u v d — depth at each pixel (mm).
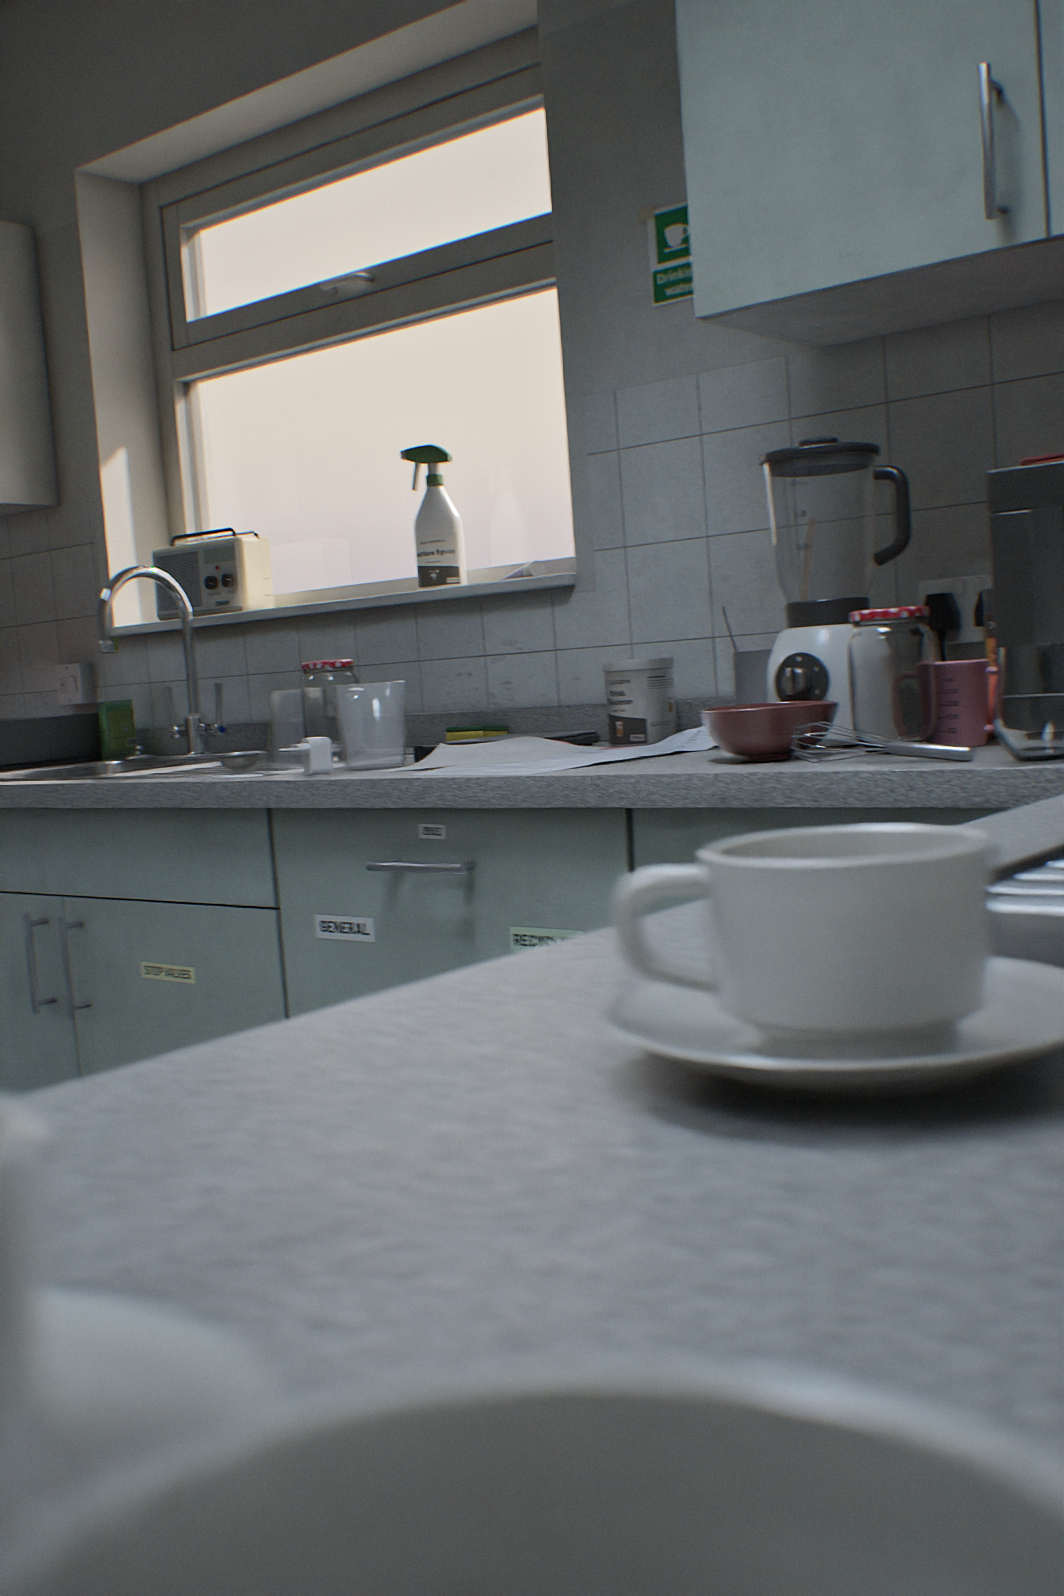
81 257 3209
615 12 2350
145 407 3332
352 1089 475
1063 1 1635
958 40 1709
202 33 2913
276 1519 128
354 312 2967
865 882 418
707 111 1913
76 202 3200
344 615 2848
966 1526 119
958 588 2074
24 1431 203
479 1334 292
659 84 2317
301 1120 445
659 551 2408
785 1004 430
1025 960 531
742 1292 302
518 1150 403
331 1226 356
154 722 3223
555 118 2439
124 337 3289
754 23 1860
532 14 2594
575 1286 311
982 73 1655
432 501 2773
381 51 2703
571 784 1788
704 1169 377
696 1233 335
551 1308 301
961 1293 294
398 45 2683
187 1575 124
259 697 3014
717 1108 427
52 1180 405
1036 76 1661
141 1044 2396
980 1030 471
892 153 1771
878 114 1777
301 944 2143
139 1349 258
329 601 2834
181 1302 317
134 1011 2397
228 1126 444
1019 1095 419
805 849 496
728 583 2338
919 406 2120
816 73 1818
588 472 2475
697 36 1909
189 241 3279
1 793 2512
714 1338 283
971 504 2090
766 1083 421
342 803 2025
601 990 593
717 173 1914
